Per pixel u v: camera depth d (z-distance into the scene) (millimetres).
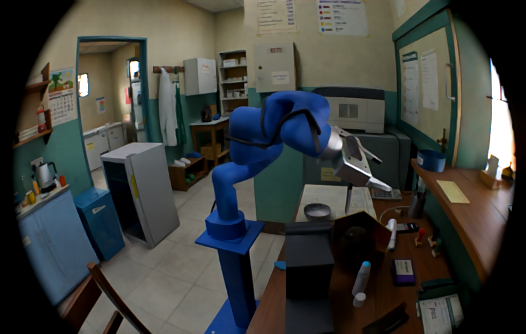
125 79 4731
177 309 1243
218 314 1222
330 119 1169
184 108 3287
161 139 2860
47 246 1036
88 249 1382
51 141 1291
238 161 647
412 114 1048
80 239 1310
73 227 1254
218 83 4129
